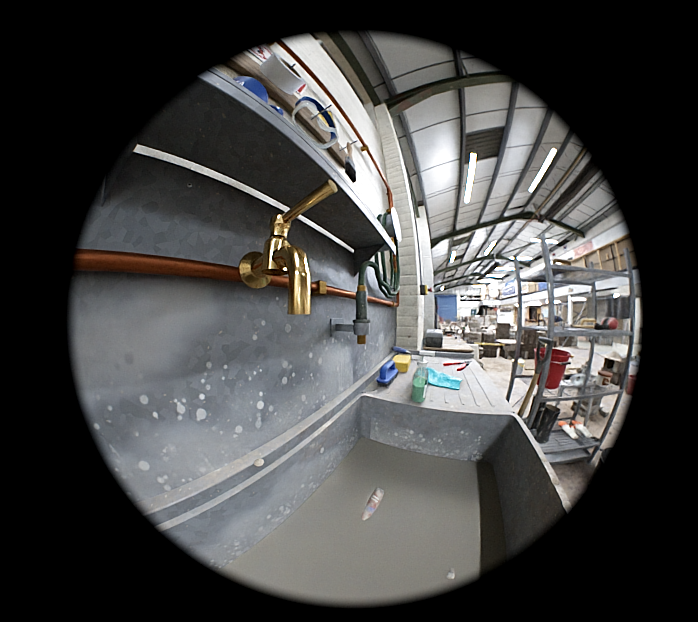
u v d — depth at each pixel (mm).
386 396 466
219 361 164
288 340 280
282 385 262
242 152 103
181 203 92
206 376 144
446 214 4547
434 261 9589
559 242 3406
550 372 458
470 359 763
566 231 2622
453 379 508
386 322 832
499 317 7993
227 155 98
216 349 162
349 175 343
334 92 298
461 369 615
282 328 268
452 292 20585
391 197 943
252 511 110
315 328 348
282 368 265
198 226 123
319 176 181
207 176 108
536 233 4312
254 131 80
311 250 326
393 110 971
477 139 1469
